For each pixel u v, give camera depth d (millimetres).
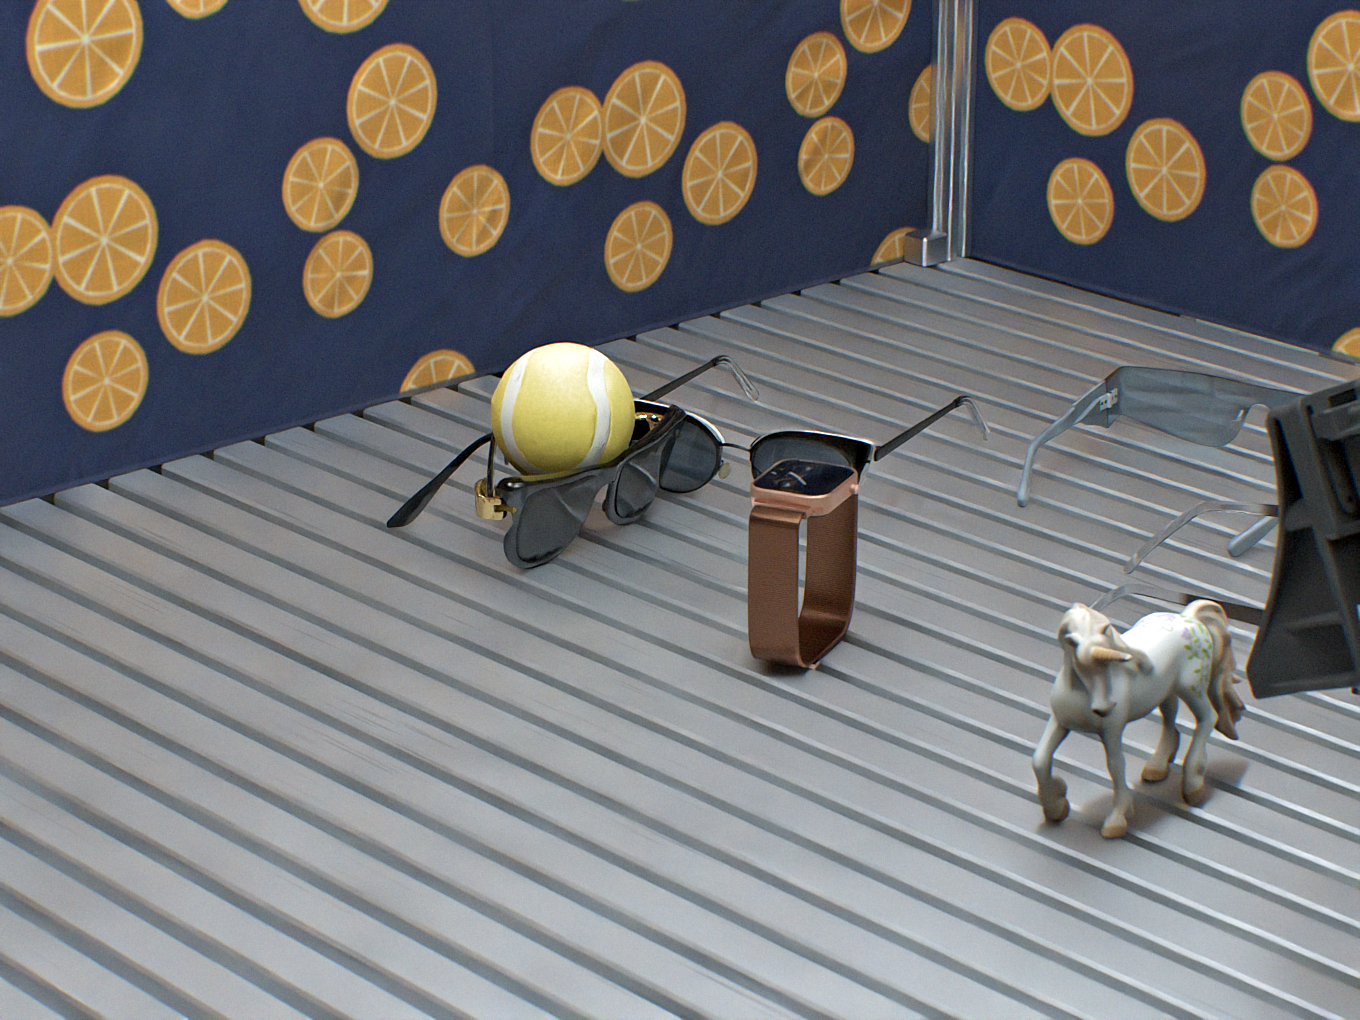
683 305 2025
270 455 1820
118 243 1757
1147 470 1787
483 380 1931
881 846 1386
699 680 1541
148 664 1564
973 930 1318
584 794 1446
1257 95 1952
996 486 1773
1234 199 1982
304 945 1330
